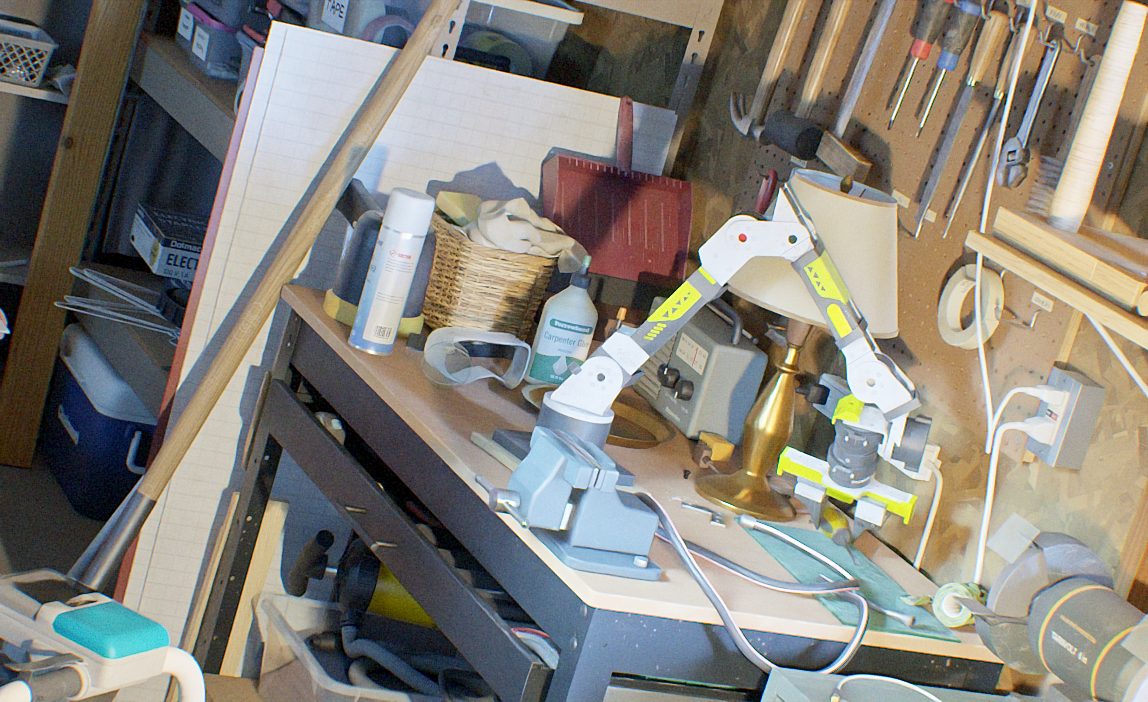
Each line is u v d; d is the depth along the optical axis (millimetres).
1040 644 3431
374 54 4555
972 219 4033
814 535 3953
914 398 3844
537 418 4149
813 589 3653
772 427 3976
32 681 2819
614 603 3456
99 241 6378
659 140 4788
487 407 4128
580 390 3854
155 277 6146
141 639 2916
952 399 4005
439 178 4655
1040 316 3855
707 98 4816
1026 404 3851
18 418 5971
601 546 3555
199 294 4562
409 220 4188
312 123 4546
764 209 4465
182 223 5934
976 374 3964
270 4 5489
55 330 5957
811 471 3888
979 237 3410
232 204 4536
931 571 4024
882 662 3661
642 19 5071
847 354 3785
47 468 6053
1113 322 3156
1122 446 3693
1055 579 3502
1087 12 3870
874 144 4291
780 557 3797
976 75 3995
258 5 5539
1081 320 3814
